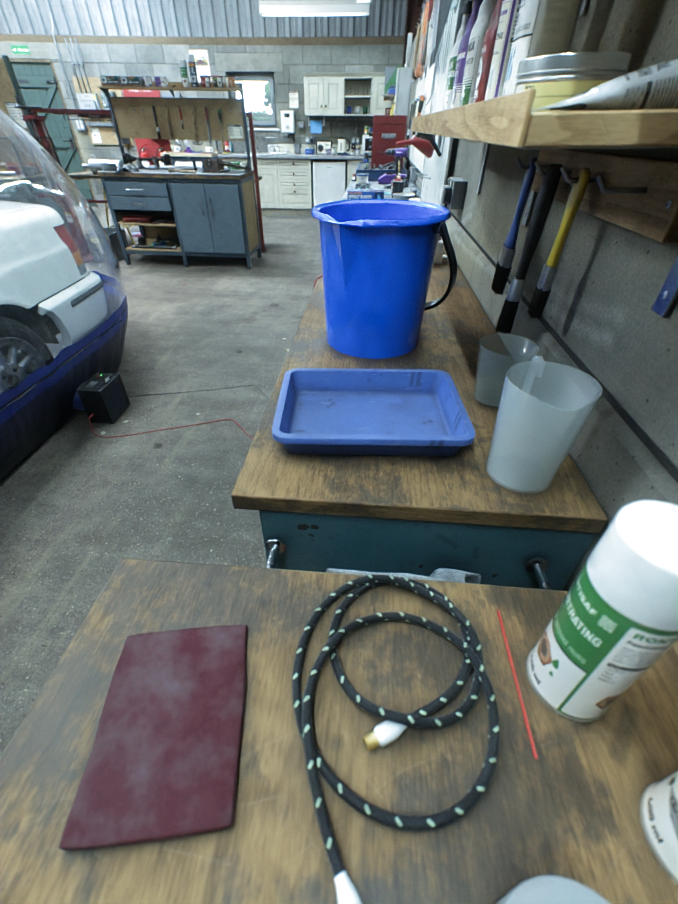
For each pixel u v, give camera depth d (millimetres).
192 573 459
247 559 1562
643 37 531
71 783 315
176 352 2997
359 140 7105
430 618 419
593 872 280
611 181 537
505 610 426
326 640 400
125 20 6655
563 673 328
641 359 490
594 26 654
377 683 370
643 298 493
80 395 2161
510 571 615
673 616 248
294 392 748
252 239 4793
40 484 1886
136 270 4682
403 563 625
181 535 1653
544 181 655
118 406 2299
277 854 285
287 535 607
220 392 2549
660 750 333
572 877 278
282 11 5776
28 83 7085
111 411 2238
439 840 290
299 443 591
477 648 383
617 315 541
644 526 256
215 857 283
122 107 4413
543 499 554
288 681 371
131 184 4337
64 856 285
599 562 276
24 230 2064
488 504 546
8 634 1334
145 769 314
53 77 7006
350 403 738
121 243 4723
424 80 2772
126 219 4614
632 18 557
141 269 4717
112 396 2240
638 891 274
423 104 2742
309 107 6704
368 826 296
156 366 2820
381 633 406
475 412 724
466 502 549
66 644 1307
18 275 1984
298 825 296
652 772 322
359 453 621
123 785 307
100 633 405
